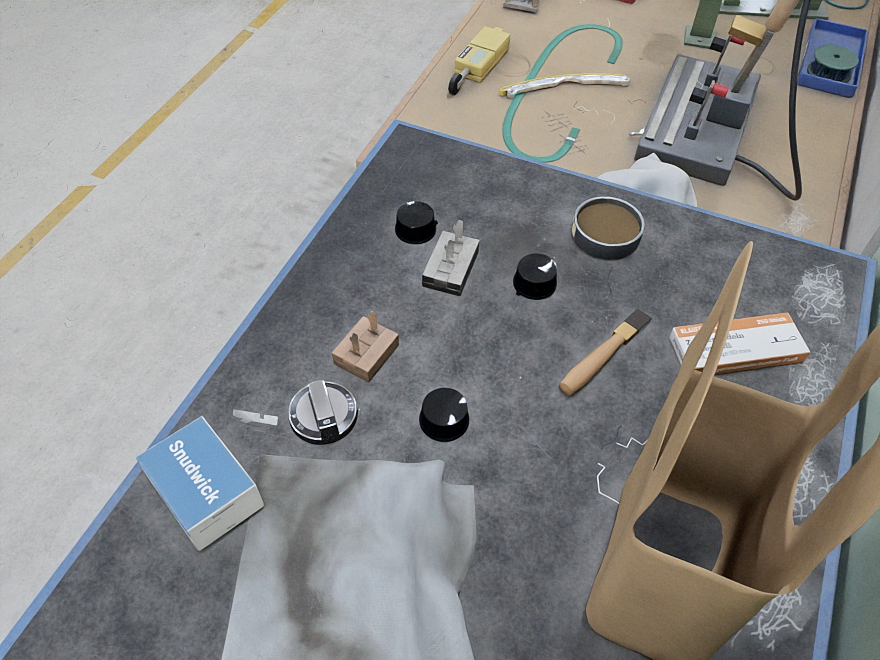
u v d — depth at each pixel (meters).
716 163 1.057
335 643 0.567
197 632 0.571
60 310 2.045
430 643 0.546
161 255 2.166
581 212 0.818
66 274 2.120
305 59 2.733
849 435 0.683
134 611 0.580
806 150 1.122
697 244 0.814
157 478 0.605
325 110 2.562
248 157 2.418
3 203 2.282
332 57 2.742
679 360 0.721
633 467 0.657
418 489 0.605
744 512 0.598
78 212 2.264
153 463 0.614
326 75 2.678
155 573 0.597
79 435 1.822
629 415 0.688
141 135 2.474
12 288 2.088
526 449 0.666
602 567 0.569
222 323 2.026
